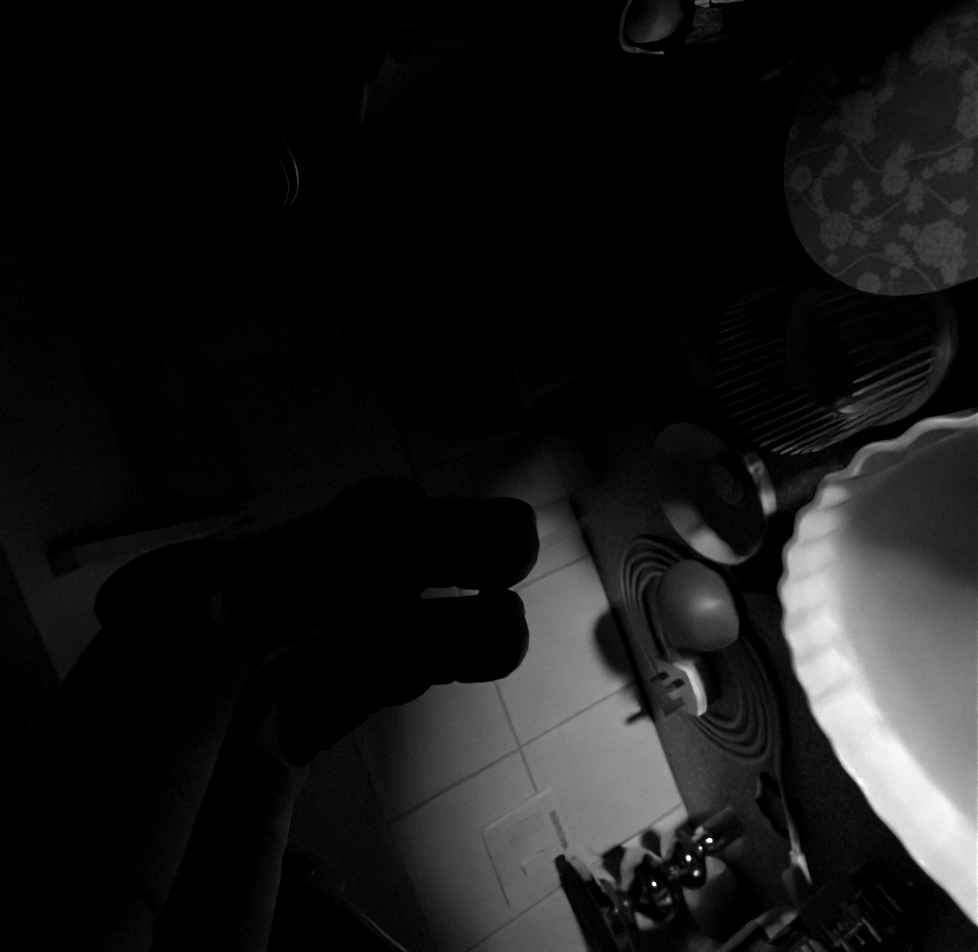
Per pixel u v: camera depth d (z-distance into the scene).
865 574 0.292
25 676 0.240
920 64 0.139
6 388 0.300
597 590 0.611
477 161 0.449
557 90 0.284
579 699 0.595
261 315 0.524
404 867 0.527
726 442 0.316
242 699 0.064
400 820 0.529
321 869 0.071
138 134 0.503
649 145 0.332
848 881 0.350
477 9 0.244
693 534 0.384
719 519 0.376
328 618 0.065
